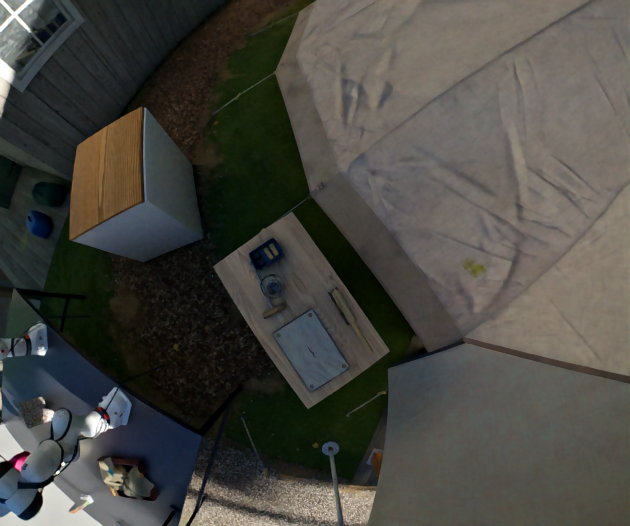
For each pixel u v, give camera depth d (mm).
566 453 469
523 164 777
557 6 384
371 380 1630
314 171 1378
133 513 772
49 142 1341
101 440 850
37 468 320
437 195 1036
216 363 1650
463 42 744
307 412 1584
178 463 850
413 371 1307
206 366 1646
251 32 2233
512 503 467
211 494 1457
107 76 1601
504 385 861
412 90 957
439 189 1023
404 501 713
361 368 923
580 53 422
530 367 785
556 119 617
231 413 1590
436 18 796
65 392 886
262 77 2073
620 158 470
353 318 893
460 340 1140
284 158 1903
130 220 1134
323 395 907
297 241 1005
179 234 1561
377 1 964
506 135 781
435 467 797
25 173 1996
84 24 1015
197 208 1800
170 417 903
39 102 1057
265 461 1523
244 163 1899
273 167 1890
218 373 1638
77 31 1004
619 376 436
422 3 815
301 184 1863
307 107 1387
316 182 1370
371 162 1154
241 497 1460
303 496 1468
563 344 686
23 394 861
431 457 850
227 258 995
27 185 1956
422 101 928
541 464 514
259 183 1867
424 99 921
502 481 568
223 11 2376
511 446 663
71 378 901
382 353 932
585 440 440
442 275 1114
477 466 692
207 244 1788
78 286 1740
